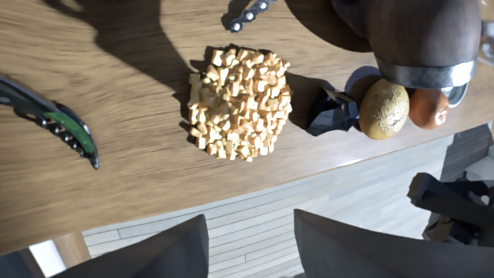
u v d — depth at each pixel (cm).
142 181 23.9
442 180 254.1
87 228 20.8
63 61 16.2
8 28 14.7
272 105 28.1
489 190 19.9
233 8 24.3
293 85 30.9
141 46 20.3
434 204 18.0
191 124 25.6
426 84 28.1
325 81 33.2
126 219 23.6
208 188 28.6
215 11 23.4
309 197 161.6
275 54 27.9
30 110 15.4
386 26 26.2
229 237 138.2
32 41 15.2
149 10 19.5
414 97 40.7
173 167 25.7
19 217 17.6
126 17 18.3
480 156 300.5
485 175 266.2
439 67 26.5
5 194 16.9
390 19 25.4
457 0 22.9
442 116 40.6
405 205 226.6
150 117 22.9
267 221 149.4
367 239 6.5
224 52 25.3
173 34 21.8
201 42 23.7
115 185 22.1
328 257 7.2
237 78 25.6
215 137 26.6
